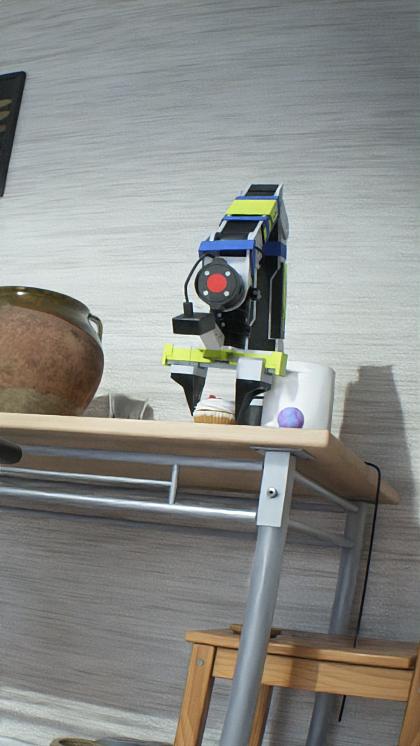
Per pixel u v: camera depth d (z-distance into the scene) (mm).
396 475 1641
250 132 1976
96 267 2122
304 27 1950
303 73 1929
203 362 1240
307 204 1864
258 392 1197
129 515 1936
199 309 1955
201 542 1834
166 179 2072
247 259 1164
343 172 1830
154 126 2123
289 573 1716
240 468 1161
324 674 1166
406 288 1705
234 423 1204
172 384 1951
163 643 1824
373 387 1705
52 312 1631
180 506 1193
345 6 1898
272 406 1202
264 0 2027
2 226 2303
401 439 1651
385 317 1719
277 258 1406
